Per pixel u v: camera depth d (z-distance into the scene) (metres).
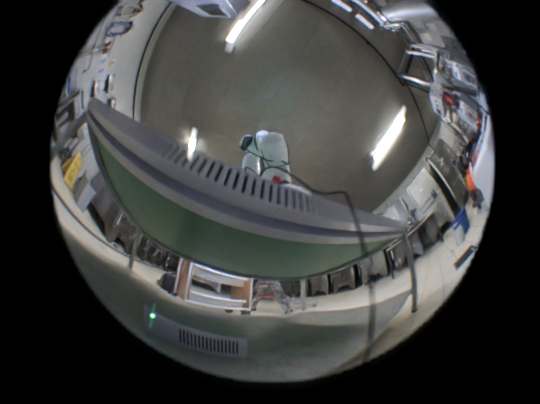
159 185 0.148
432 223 0.905
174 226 0.321
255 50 1.687
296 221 0.195
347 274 2.530
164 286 0.651
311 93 2.130
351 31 1.201
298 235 0.203
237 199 0.167
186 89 2.025
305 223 0.200
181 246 0.505
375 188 3.511
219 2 0.201
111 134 0.103
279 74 1.959
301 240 0.217
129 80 1.109
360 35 1.151
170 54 1.452
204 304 0.534
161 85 1.855
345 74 1.828
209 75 1.917
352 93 2.028
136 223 0.520
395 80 1.588
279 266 0.520
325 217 0.193
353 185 3.397
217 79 1.981
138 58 0.944
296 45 1.607
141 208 0.305
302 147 2.770
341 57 1.633
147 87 1.781
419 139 2.308
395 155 2.748
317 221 0.197
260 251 0.358
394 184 3.449
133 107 1.734
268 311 1.140
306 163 2.995
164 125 2.447
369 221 0.244
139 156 0.133
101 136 0.088
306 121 2.447
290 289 4.061
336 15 1.020
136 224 0.518
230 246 0.349
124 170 0.190
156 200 0.240
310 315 0.435
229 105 2.291
